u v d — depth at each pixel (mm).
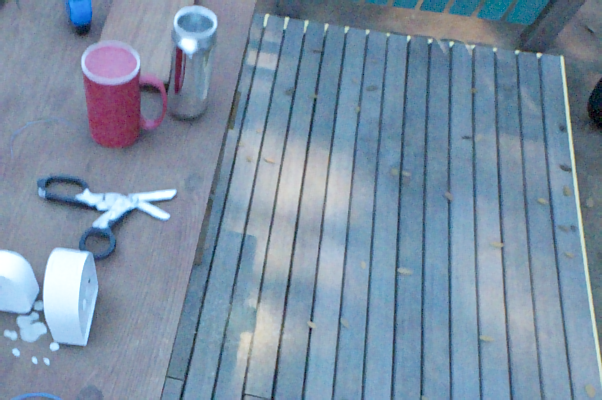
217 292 1487
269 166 1701
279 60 1928
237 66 733
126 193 629
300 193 1714
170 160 654
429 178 1698
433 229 1609
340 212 1627
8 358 531
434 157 1738
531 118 1823
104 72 576
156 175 643
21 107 685
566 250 1587
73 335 510
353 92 1860
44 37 745
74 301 462
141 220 612
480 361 1425
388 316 1472
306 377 1387
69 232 601
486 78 1904
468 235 1603
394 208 1641
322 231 1599
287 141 1752
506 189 1684
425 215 1636
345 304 1483
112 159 652
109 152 656
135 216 614
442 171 1712
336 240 1579
